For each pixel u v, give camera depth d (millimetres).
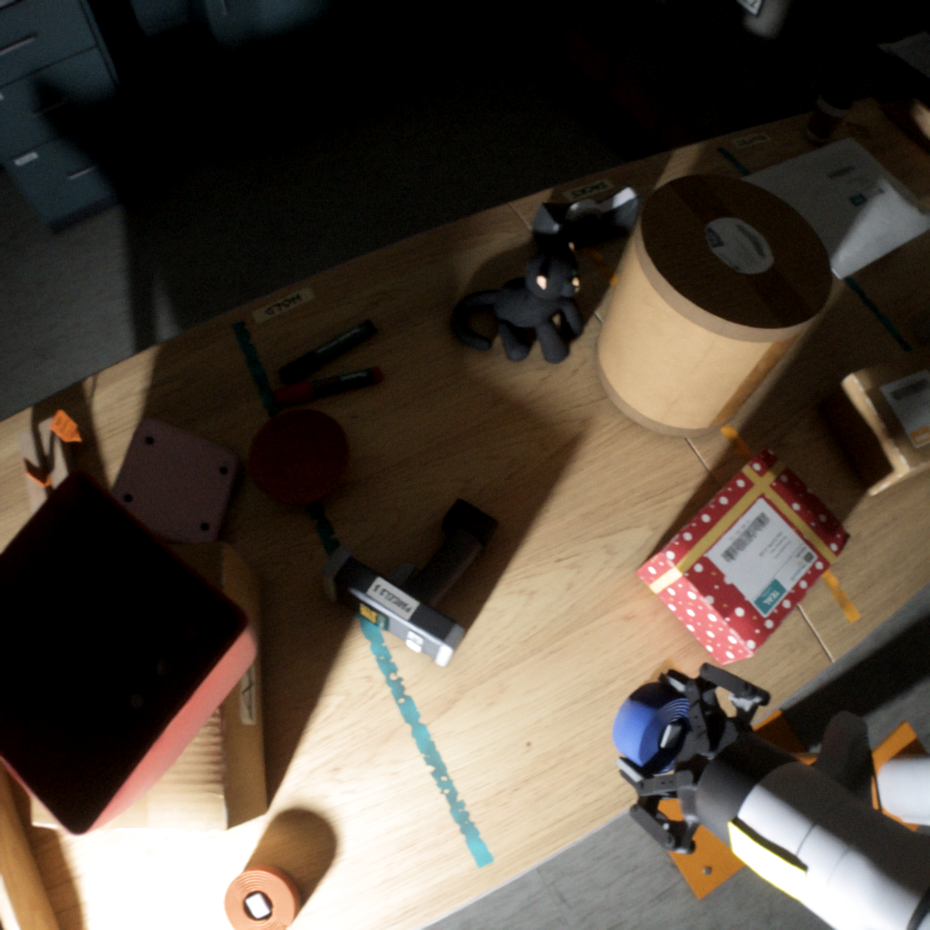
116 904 568
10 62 1432
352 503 760
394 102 2339
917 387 744
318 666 683
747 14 1420
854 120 1113
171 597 567
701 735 434
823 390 842
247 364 834
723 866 1314
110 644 546
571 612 714
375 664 686
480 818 623
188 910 572
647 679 684
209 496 723
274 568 726
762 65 1478
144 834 601
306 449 775
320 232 2047
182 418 800
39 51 1455
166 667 543
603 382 826
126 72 2176
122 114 1766
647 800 464
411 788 634
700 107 1746
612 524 756
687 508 766
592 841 1353
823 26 1341
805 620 712
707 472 786
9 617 443
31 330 1883
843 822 299
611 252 927
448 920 1277
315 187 2135
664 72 1802
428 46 2477
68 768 404
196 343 847
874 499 777
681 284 602
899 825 286
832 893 277
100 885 575
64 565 472
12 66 1444
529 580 728
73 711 478
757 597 633
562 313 817
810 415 825
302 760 642
